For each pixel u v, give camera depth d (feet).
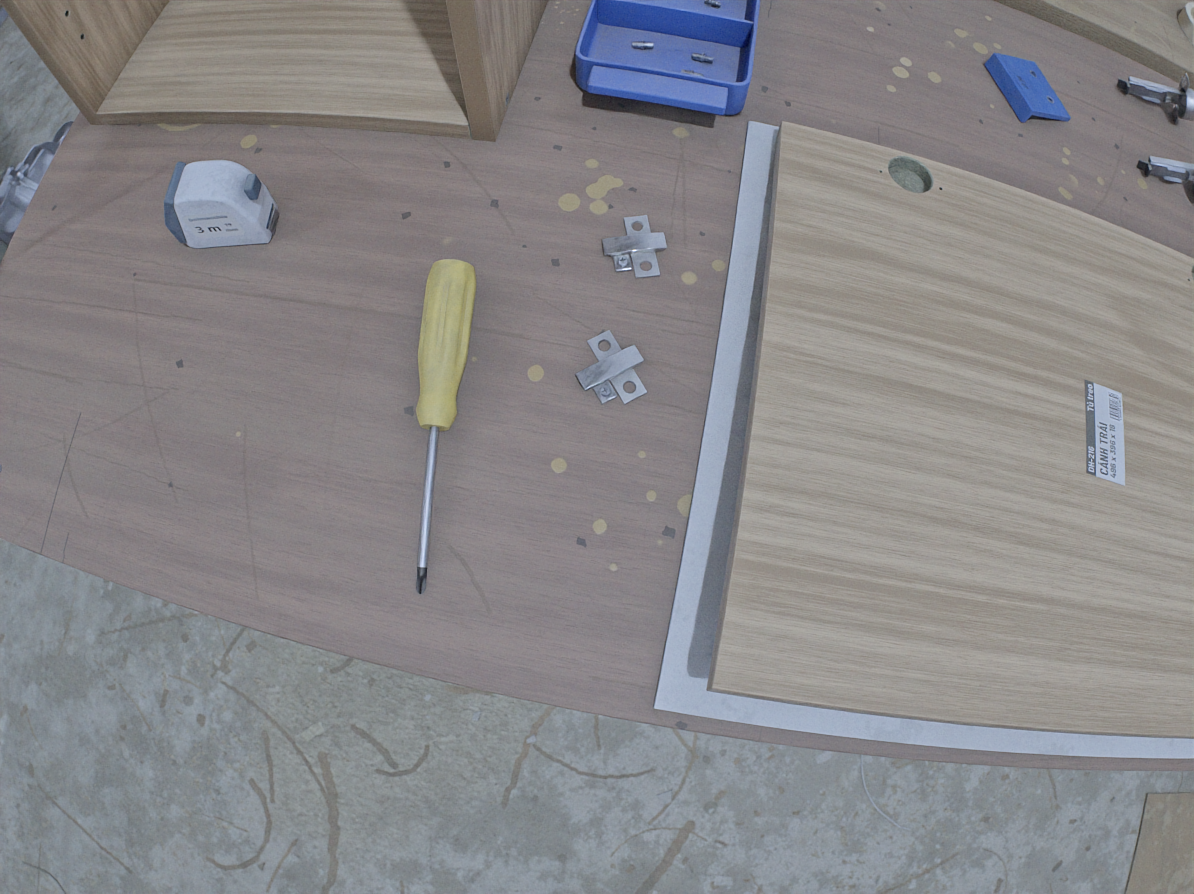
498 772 3.807
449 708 3.894
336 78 1.745
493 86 1.603
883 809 3.747
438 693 3.914
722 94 1.658
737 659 1.258
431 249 1.667
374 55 1.766
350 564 1.479
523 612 1.459
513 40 1.661
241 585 1.462
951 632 1.278
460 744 3.843
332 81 1.742
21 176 3.787
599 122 1.768
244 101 1.732
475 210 1.695
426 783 3.782
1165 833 3.600
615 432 1.556
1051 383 1.468
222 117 1.754
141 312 1.629
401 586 1.469
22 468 1.521
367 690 3.909
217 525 1.494
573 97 1.791
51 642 3.908
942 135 1.790
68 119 5.033
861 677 1.249
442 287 1.525
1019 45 1.918
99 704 3.821
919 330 1.498
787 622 1.282
